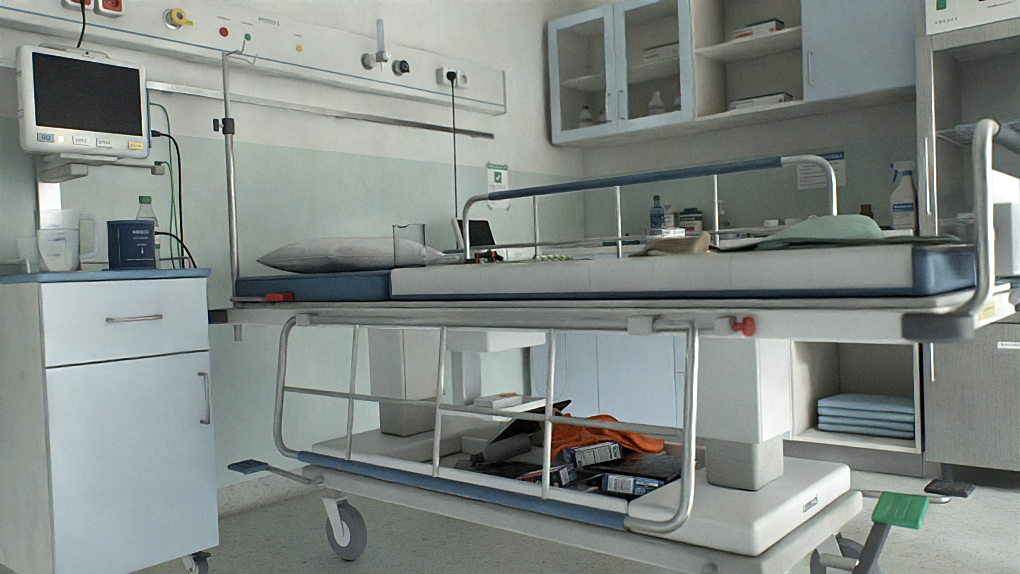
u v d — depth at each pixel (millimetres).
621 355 3631
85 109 2136
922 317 1162
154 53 2604
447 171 3644
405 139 3452
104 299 1993
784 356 1750
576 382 3800
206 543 2188
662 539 1601
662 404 3506
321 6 3128
